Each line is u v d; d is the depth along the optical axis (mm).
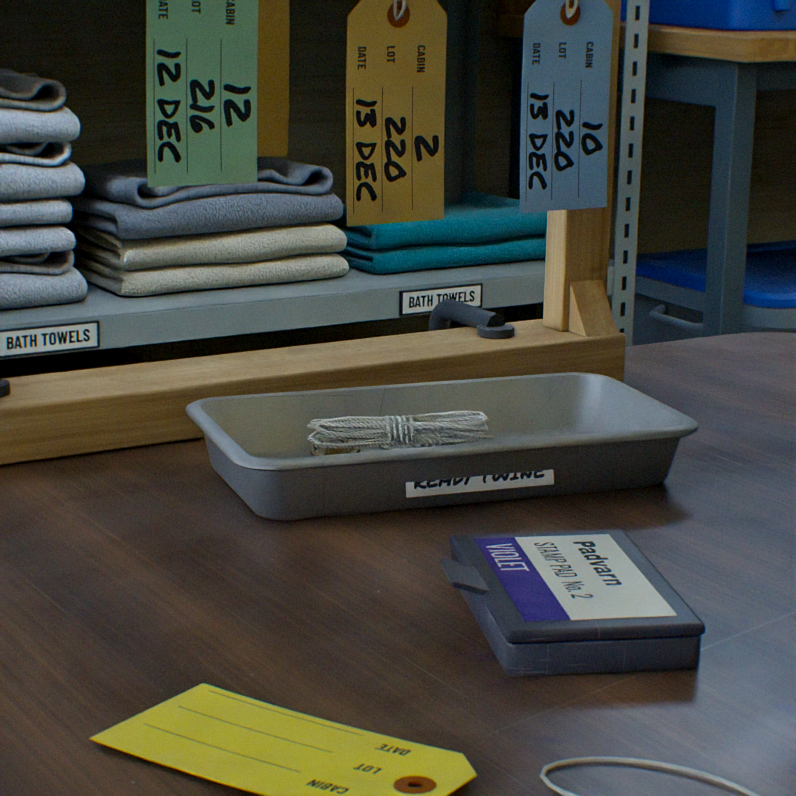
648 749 633
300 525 858
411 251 2616
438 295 2547
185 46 923
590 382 1014
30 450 945
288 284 2517
